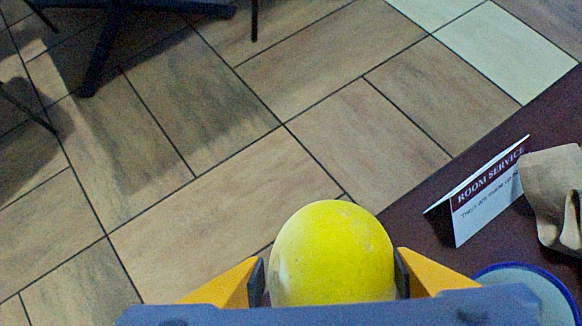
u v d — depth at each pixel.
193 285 1.316
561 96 0.526
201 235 1.393
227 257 1.348
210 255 1.357
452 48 1.658
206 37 1.826
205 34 1.836
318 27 1.784
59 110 1.724
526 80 1.550
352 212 0.191
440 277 0.150
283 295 0.186
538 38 1.643
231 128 1.582
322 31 1.770
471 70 1.597
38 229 1.466
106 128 1.649
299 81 1.654
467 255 0.444
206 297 0.148
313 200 1.411
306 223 0.186
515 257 0.437
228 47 1.782
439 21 1.735
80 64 1.841
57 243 1.432
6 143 1.675
